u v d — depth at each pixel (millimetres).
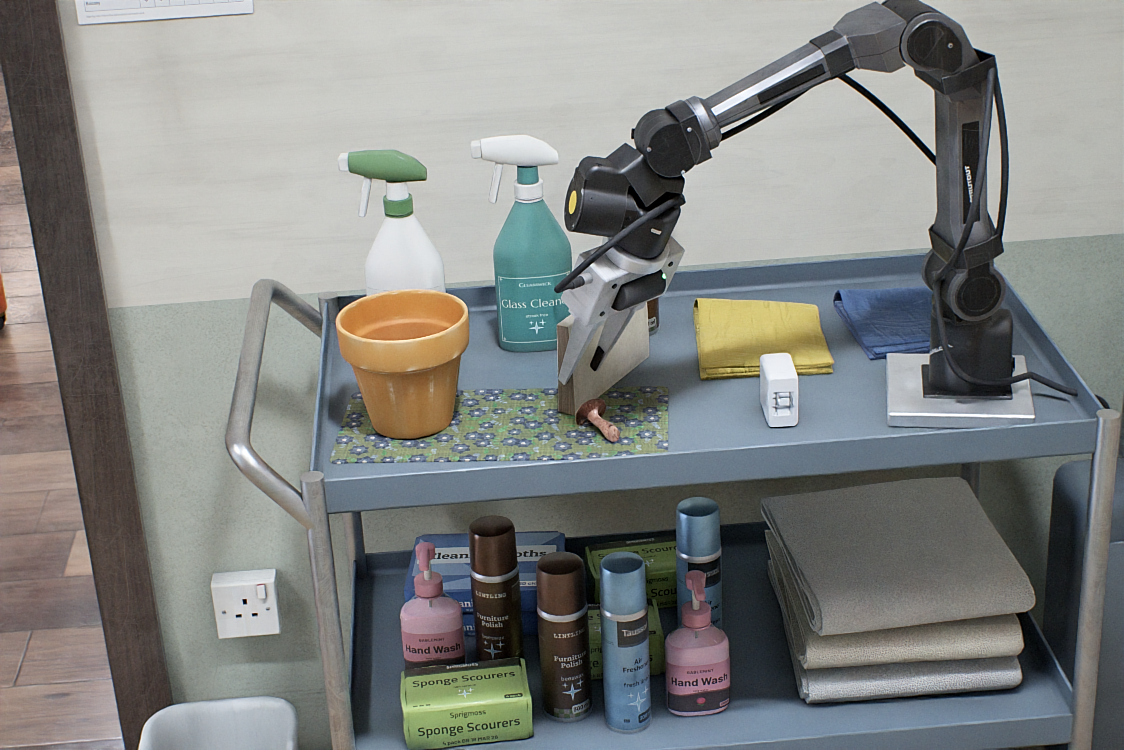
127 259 2422
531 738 2184
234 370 2500
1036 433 1967
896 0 1908
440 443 2050
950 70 1882
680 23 2345
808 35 2365
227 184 2389
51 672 3309
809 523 2309
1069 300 2550
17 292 4890
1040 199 2484
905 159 2445
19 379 4410
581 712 2207
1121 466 2438
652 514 2643
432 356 1996
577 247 2463
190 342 2478
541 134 2393
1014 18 2376
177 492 2570
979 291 1996
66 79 2298
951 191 1963
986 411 2022
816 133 2421
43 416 4227
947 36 1866
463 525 2627
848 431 2033
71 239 2385
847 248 2493
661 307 2354
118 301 2445
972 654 2179
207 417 2526
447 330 1999
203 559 2618
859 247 2493
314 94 2348
